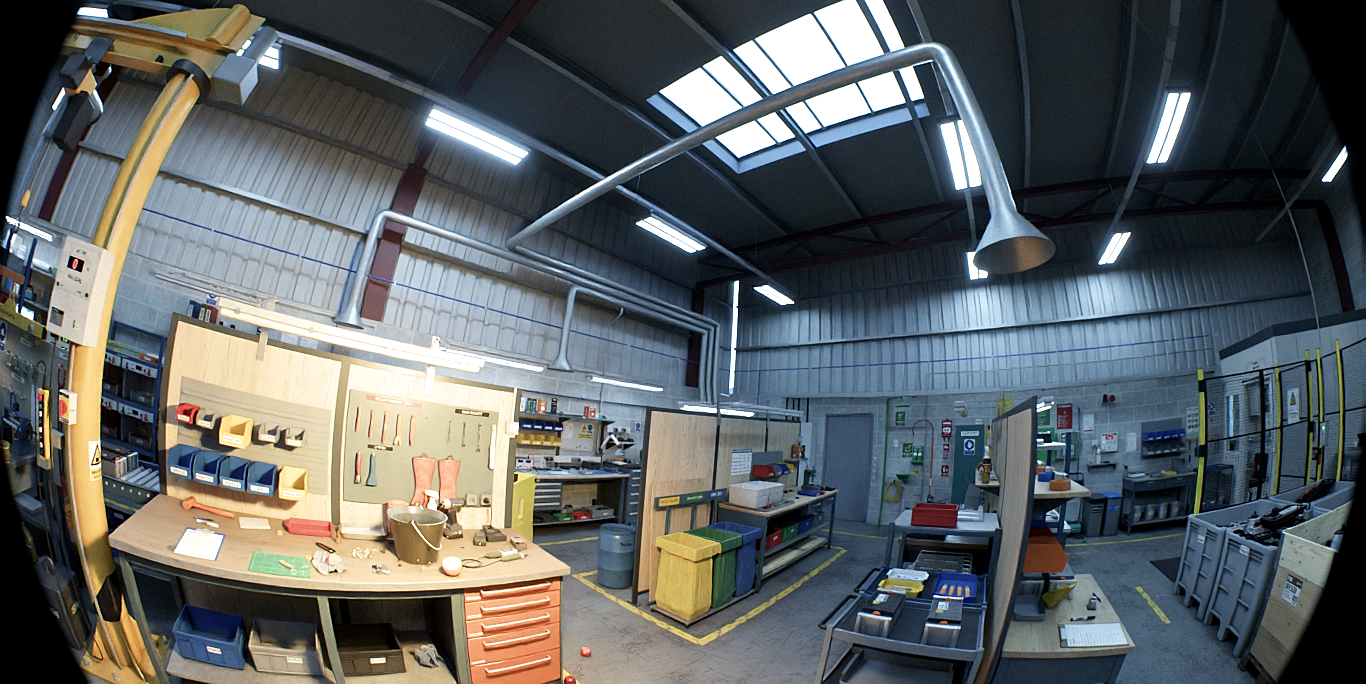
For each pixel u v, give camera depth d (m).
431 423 2.060
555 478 4.784
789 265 7.104
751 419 4.689
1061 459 4.240
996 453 2.866
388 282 3.969
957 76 1.431
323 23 2.242
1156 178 2.619
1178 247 2.985
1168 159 2.352
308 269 3.239
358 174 3.675
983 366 5.653
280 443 1.337
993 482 2.299
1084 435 4.036
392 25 2.671
